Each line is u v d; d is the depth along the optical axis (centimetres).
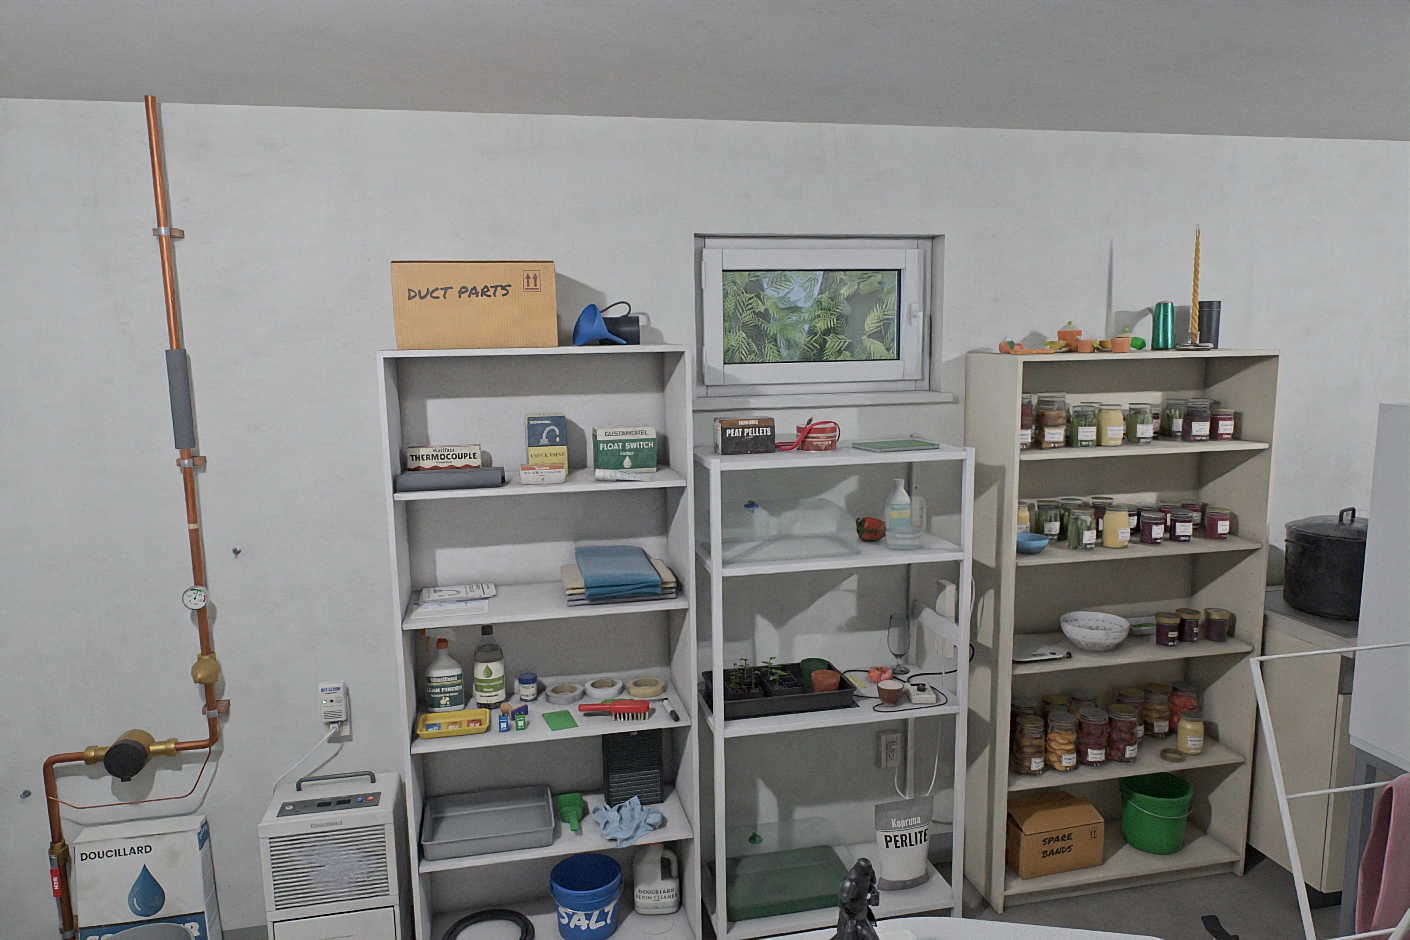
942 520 314.1
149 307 255.0
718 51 210.6
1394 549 236.8
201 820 271.3
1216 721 329.2
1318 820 295.0
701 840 312.7
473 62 216.0
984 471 298.8
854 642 313.9
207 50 203.8
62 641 262.6
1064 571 326.1
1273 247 325.4
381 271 266.0
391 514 242.5
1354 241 331.9
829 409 300.0
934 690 293.4
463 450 267.3
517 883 300.6
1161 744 327.1
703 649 303.0
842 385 308.7
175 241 254.0
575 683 294.9
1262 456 303.7
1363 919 179.9
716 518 256.7
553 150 271.0
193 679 256.6
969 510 272.4
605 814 278.8
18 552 257.0
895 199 294.5
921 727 323.9
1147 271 316.6
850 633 313.1
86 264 250.4
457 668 276.7
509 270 241.7
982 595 303.9
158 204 244.6
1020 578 322.8
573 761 298.5
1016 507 283.6
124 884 263.4
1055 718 307.4
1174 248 317.4
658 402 287.4
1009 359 281.1
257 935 286.2
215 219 255.3
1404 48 216.9
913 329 308.7
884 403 300.7
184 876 266.6
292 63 214.5
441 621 250.5
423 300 238.3
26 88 232.2
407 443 273.7
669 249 282.1
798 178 287.1
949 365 306.5
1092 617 321.4
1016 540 294.7
